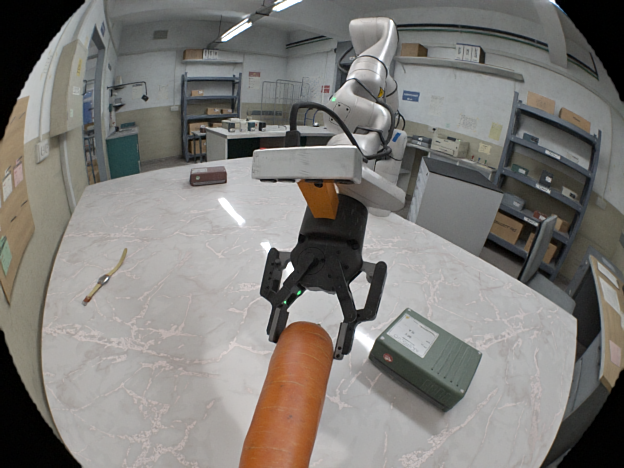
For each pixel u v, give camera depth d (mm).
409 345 352
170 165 4278
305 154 184
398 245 751
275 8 1986
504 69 1828
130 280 470
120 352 313
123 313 387
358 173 181
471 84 2434
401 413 301
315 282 256
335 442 260
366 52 378
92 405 203
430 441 255
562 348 374
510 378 336
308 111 5055
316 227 254
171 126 4313
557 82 1493
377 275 240
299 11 2710
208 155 2139
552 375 314
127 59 2975
